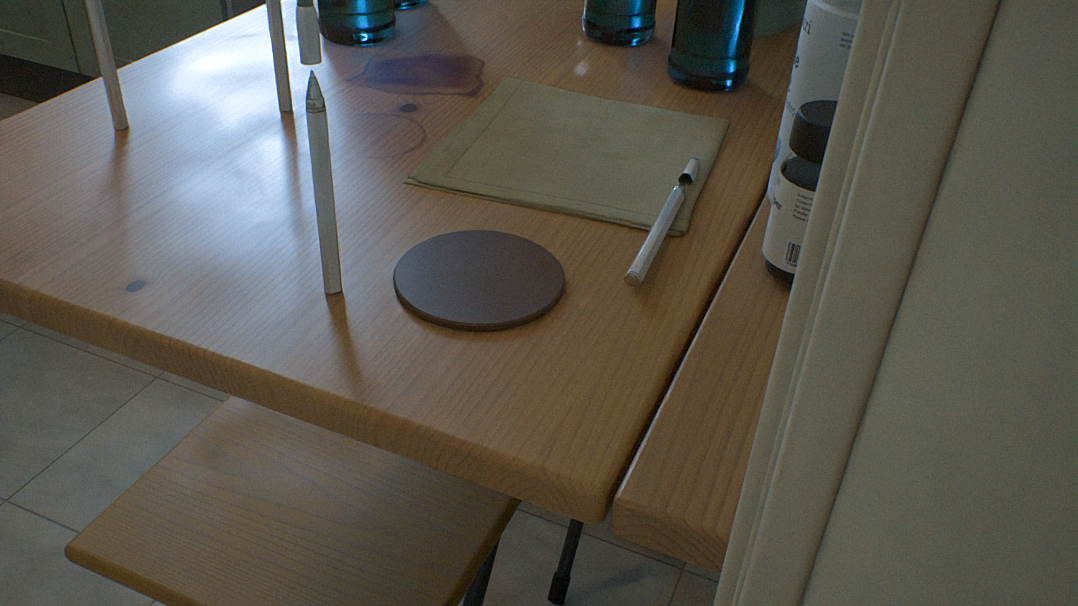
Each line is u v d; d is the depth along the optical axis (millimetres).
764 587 258
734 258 557
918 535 215
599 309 507
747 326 501
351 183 607
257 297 501
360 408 435
